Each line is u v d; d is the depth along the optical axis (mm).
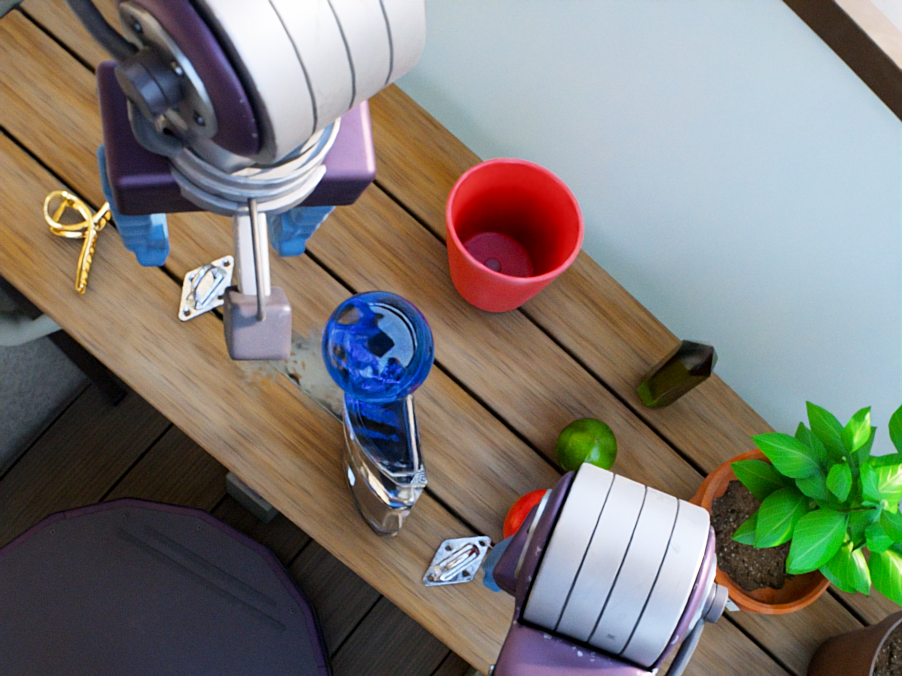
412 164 649
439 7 593
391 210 640
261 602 1025
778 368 724
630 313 702
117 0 168
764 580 615
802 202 543
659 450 699
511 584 388
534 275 666
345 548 606
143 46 173
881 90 423
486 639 636
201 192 260
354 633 1307
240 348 284
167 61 170
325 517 603
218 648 1002
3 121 543
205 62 163
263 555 1031
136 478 1215
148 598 979
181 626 990
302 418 604
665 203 634
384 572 614
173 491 1232
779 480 561
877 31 402
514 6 547
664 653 290
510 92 632
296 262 612
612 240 720
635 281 752
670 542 275
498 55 602
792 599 609
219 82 167
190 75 167
